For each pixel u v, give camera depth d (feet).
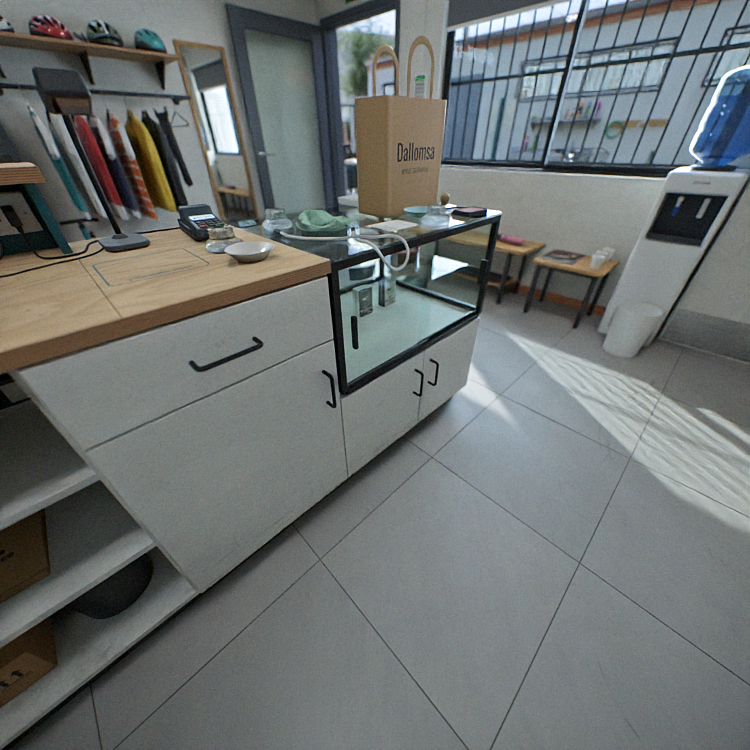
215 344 2.042
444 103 3.506
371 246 2.634
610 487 4.216
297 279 2.257
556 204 7.980
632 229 7.153
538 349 6.959
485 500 4.083
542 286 9.032
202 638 2.988
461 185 9.485
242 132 10.522
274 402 2.589
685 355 6.704
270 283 2.127
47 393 1.559
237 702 2.648
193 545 2.630
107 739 2.498
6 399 2.379
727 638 2.951
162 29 8.368
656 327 6.636
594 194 7.371
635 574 3.382
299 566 3.478
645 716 2.563
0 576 2.242
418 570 3.432
